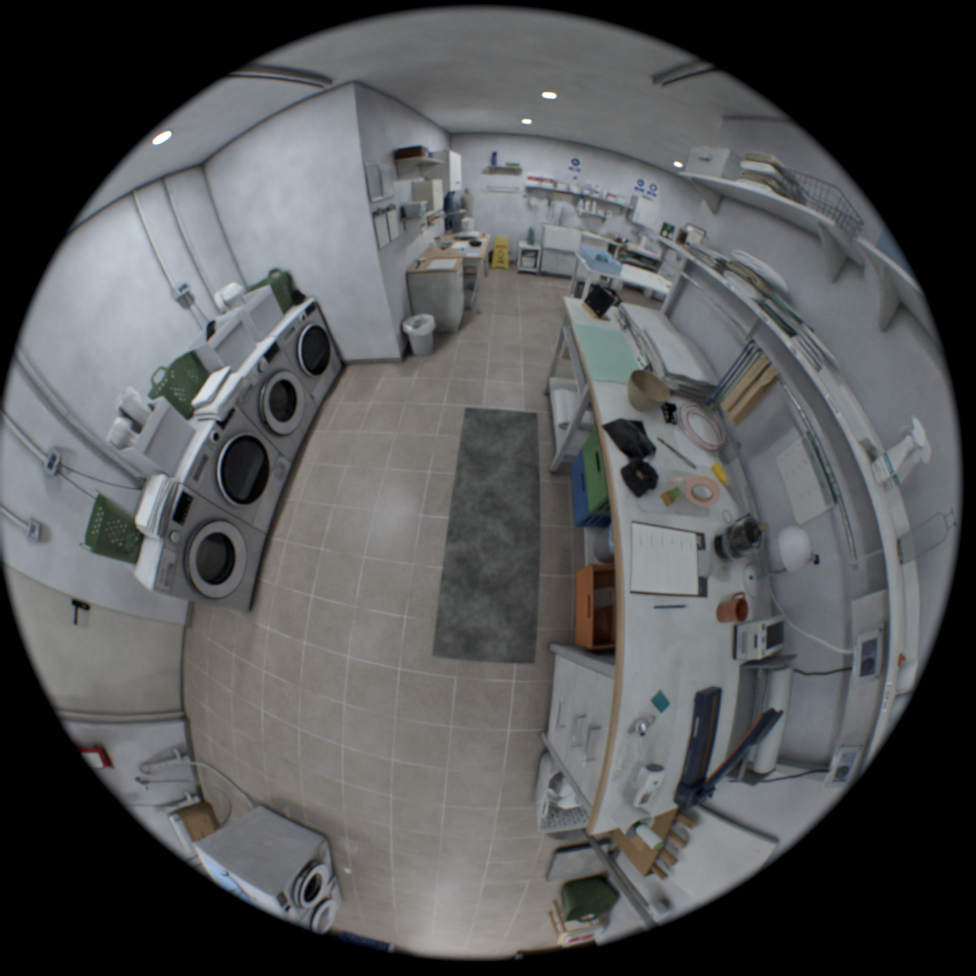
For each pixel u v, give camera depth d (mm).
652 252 2933
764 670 458
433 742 1054
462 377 2317
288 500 1742
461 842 632
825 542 389
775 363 606
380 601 1452
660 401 848
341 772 874
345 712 1103
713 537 721
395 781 891
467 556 1590
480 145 1897
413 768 953
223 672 1071
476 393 2220
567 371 2394
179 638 1064
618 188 2213
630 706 498
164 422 766
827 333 295
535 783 902
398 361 2406
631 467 799
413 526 1678
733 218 490
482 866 482
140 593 761
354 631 1356
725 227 577
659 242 921
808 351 330
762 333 637
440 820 742
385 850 523
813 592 395
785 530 387
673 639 579
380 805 771
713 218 621
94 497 453
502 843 626
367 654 1296
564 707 902
